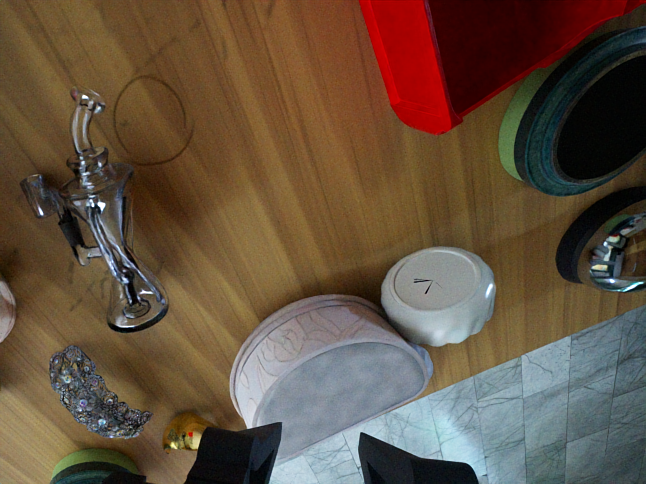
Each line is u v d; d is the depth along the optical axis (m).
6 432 0.423
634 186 0.358
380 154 0.316
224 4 0.254
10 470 0.454
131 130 0.286
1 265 0.327
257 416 0.332
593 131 0.285
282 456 0.363
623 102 0.277
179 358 0.399
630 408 1.864
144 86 0.273
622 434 1.967
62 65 0.261
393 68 0.271
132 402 0.422
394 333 0.327
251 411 0.336
